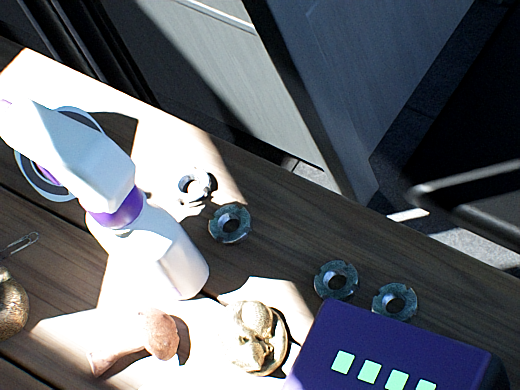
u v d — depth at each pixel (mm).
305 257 891
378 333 791
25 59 1021
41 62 1016
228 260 904
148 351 889
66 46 1433
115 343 878
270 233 905
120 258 870
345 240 889
